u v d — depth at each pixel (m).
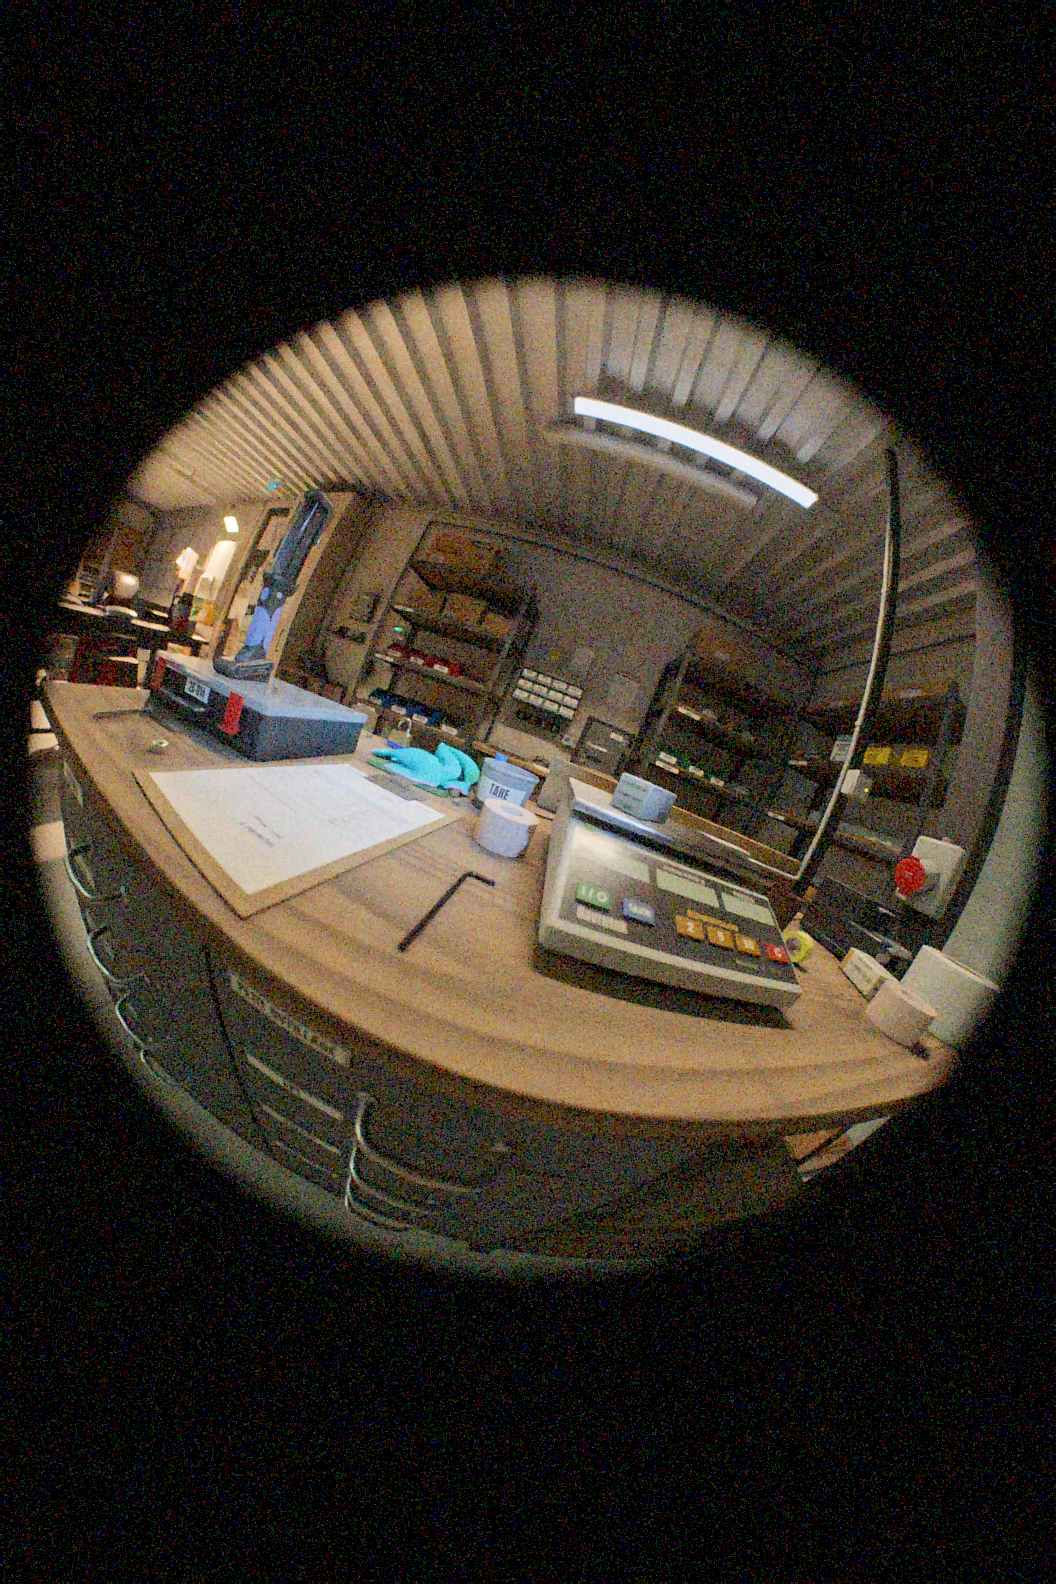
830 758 1.338
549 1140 0.144
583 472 1.351
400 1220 0.151
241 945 0.107
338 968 0.128
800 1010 0.213
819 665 1.998
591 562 2.080
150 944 0.166
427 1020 0.123
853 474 0.617
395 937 0.170
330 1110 0.161
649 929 0.220
